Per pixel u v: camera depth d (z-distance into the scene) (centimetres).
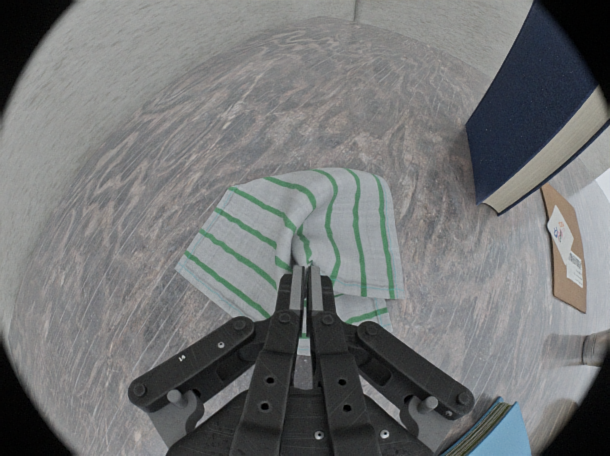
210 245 16.6
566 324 11.4
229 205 17.8
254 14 40.0
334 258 13.8
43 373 8.6
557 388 8.0
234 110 24.0
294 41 35.1
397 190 18.7
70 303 13.7
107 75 21.4
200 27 31.5
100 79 20.5
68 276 15.0
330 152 20.6
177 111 25.1
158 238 17.1
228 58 32.4
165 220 17.8
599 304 10.5
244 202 17.7
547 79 6.5
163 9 20.9
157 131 23.5
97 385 10.5
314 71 28.1
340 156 20.3
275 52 32.3
